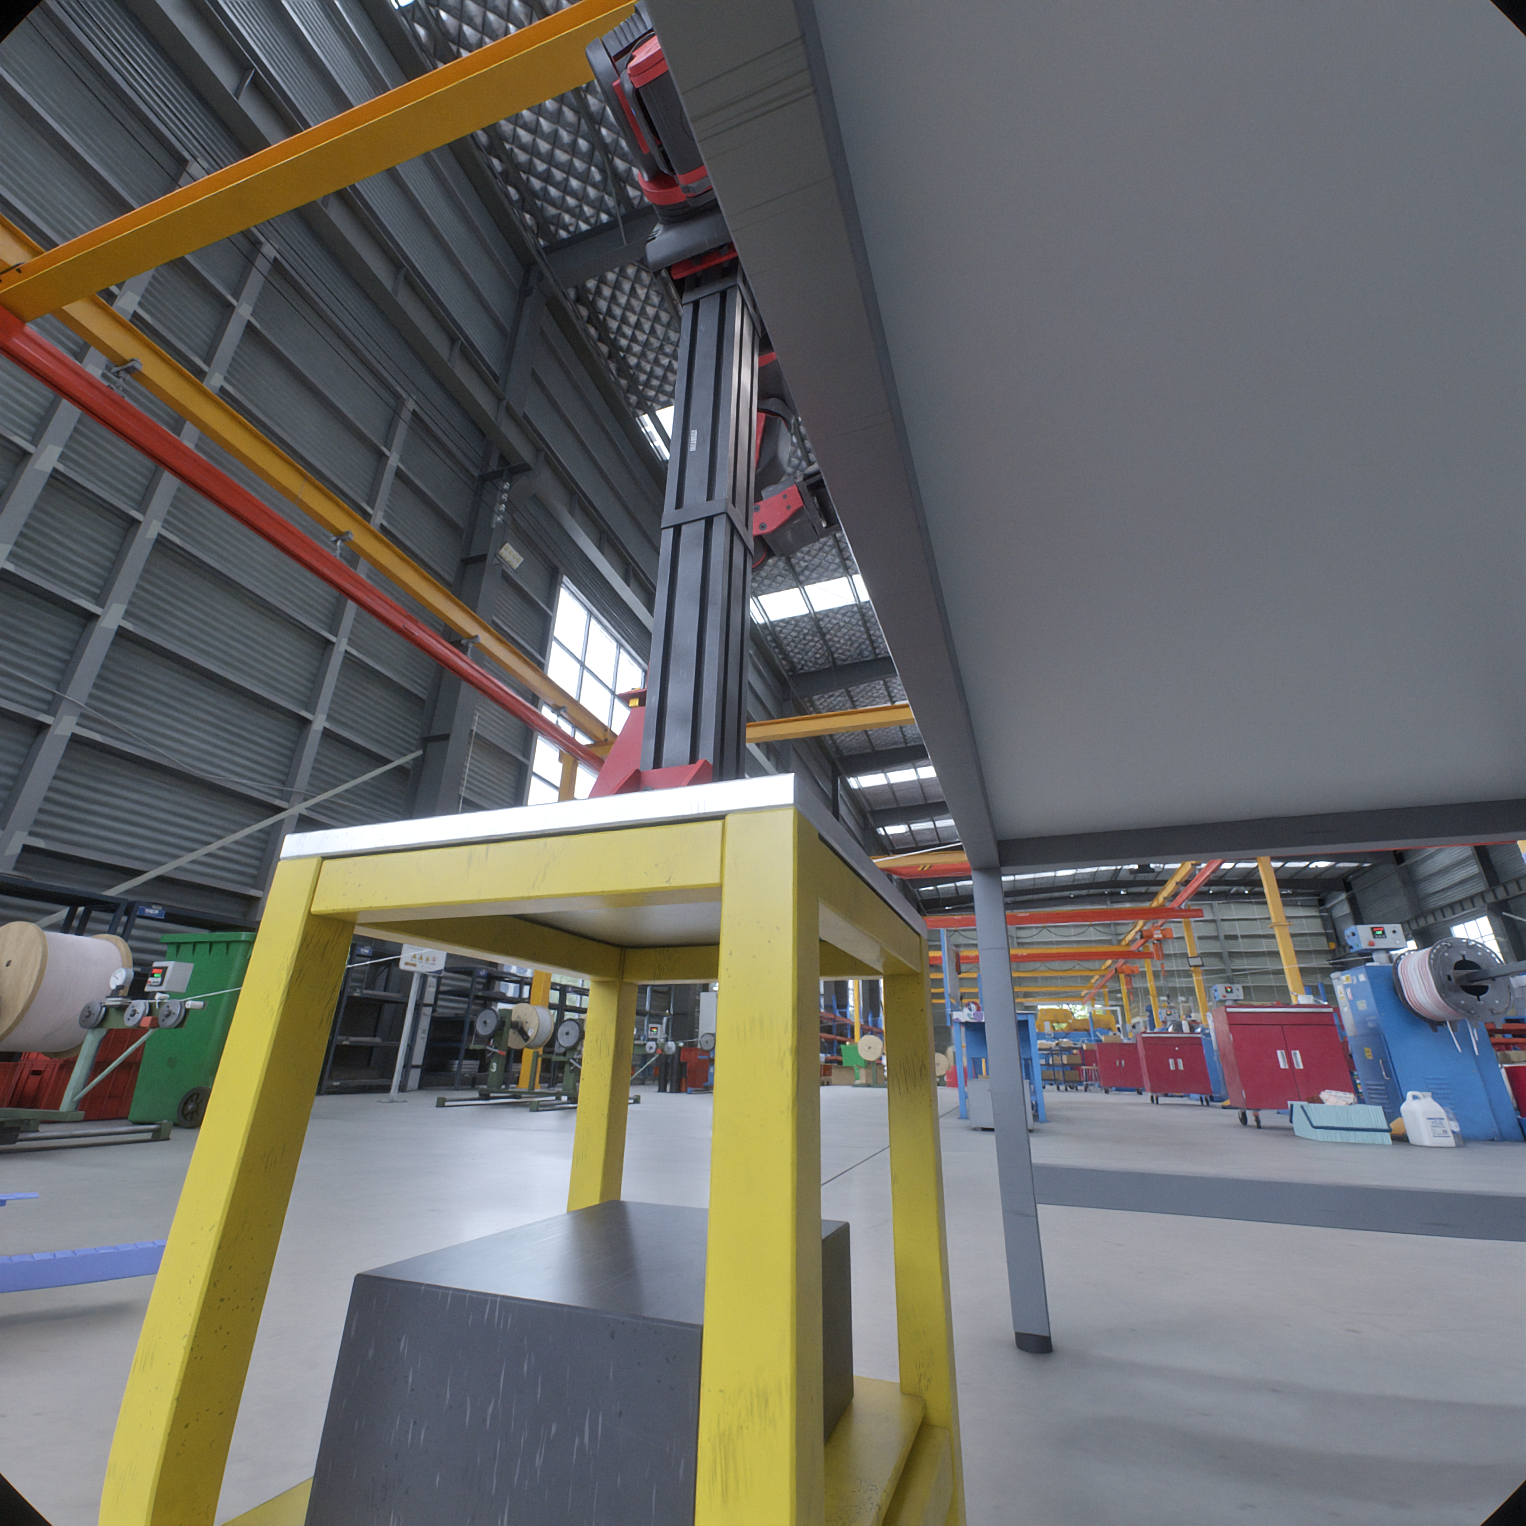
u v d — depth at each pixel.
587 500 16.360
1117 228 0.344
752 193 0.289
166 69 8.217
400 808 10.351
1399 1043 5.067
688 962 0.662
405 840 0.387
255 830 7.929
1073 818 1.137
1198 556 0.558
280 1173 0.365
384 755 9.923
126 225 3.500
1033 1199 1.043
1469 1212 0.889
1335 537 0.537
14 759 6.300
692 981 0.668
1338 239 0.347
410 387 11.387
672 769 0.521
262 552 8.695
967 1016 5.893
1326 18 0.275
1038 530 0.535
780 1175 0.260
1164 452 0.466
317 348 9.776
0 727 6.253
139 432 4.201
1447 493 0.495
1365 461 0.471
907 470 0.427
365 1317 0.357
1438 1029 5.031
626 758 0.547
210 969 4.105
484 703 12.354
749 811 0.321
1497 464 0.472
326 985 0.400
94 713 6.716
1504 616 0.625
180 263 8.147
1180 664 0.705
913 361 0.409
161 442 4.320
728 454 0.630
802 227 0.300
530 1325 0.328
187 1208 0.347
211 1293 0.331
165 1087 3.921
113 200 7.557
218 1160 0.352
